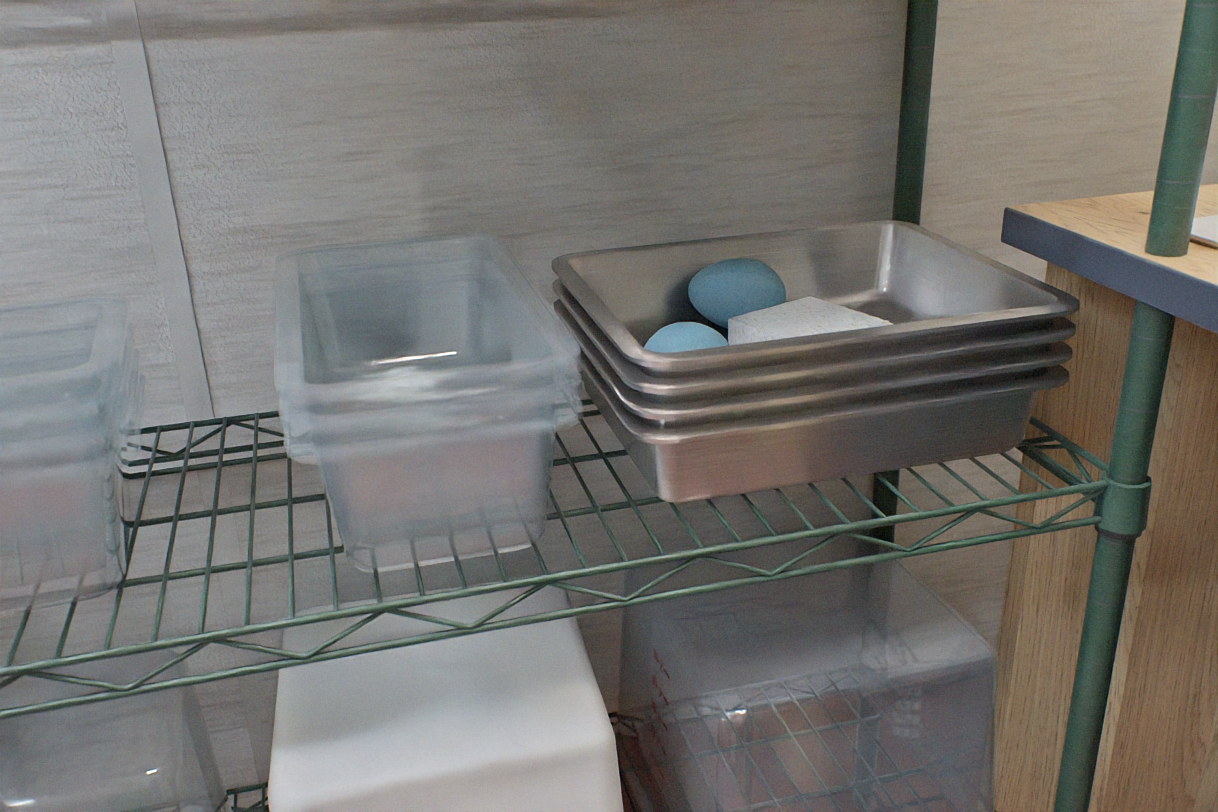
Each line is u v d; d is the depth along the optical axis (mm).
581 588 700
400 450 1010
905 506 1183
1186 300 678
